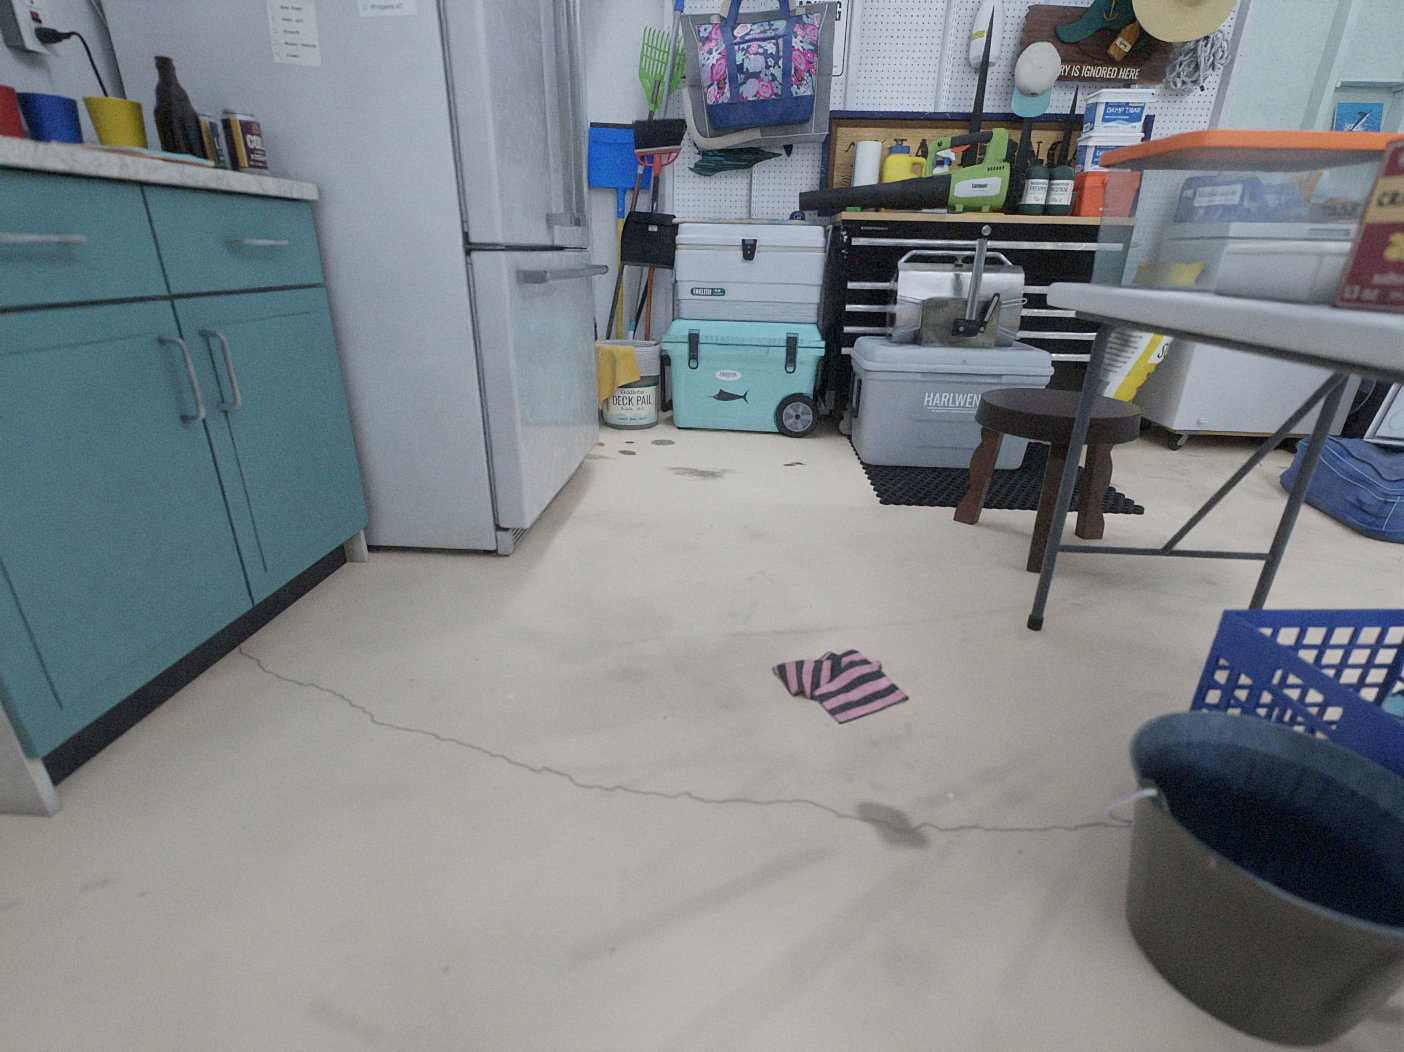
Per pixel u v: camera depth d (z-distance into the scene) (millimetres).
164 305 1130
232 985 778
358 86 1430
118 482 1056
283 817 1005
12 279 896
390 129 1458
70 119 1264
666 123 2998
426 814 1016
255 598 1371
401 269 1566
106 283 1026
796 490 2432
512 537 1853
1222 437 3301
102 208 1015
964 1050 731
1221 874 690
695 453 2844
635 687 1321
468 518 1796
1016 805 1058
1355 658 1475
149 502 1113
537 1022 748
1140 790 794
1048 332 2859
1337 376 1054
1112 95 2684
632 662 1401
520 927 851
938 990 790
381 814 1015
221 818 1001
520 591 1677
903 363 2512
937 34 2976
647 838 984
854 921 869
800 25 2647
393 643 1448
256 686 1298
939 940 847
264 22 1396
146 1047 716
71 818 995
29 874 907
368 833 981
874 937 849
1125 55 2874
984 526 2147
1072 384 2957
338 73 1423
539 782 1082
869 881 925
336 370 1610
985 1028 752
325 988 777
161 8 1397
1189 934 752
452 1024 744
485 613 1574
